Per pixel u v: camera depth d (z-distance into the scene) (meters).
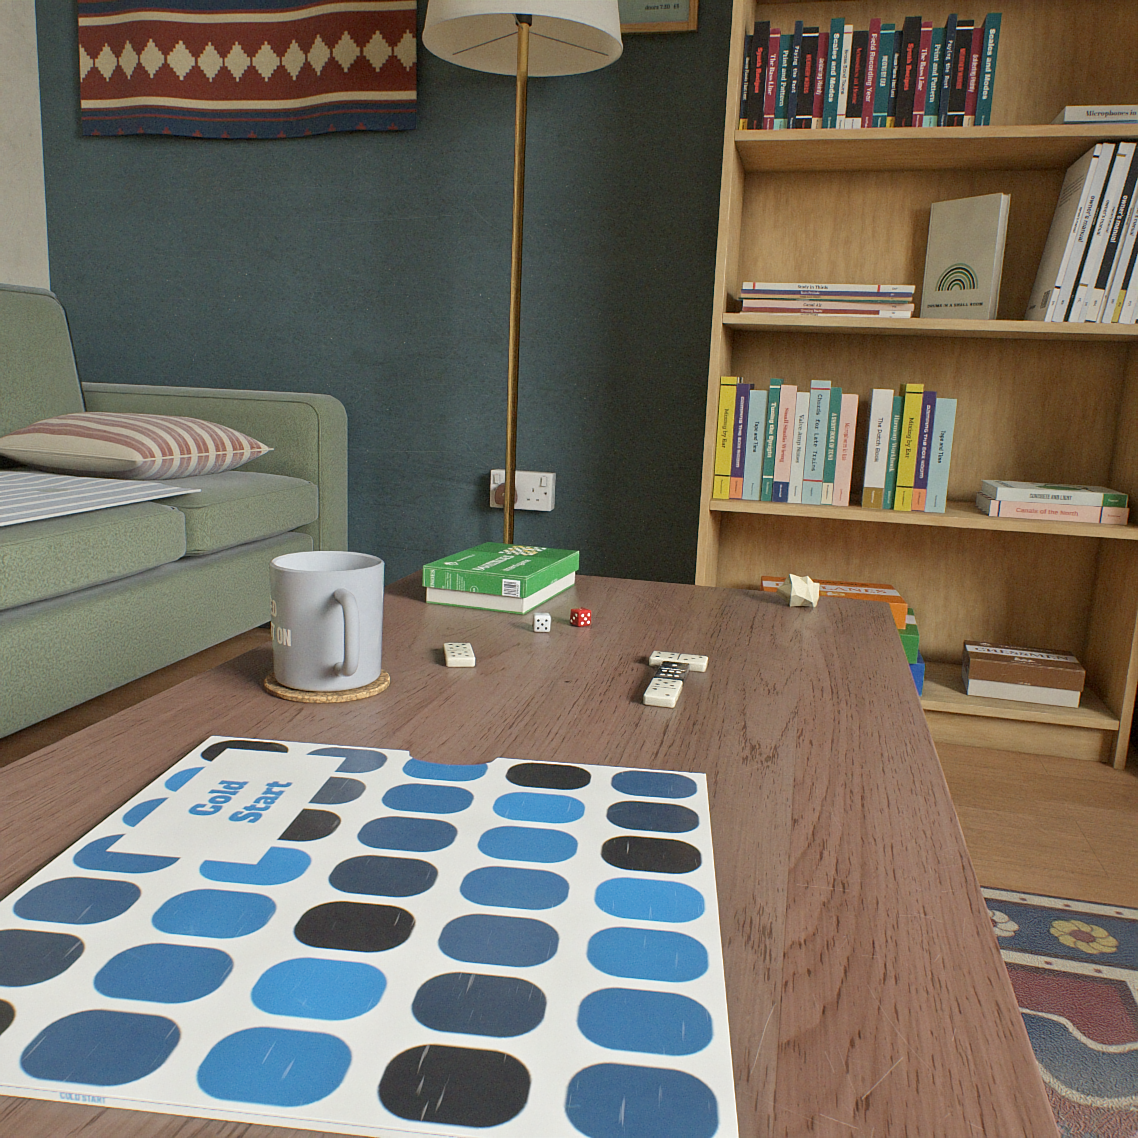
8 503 1.508
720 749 0.672
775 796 0.600
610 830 0.536
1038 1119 0.343
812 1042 0.378
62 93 2.469
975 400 2.067
